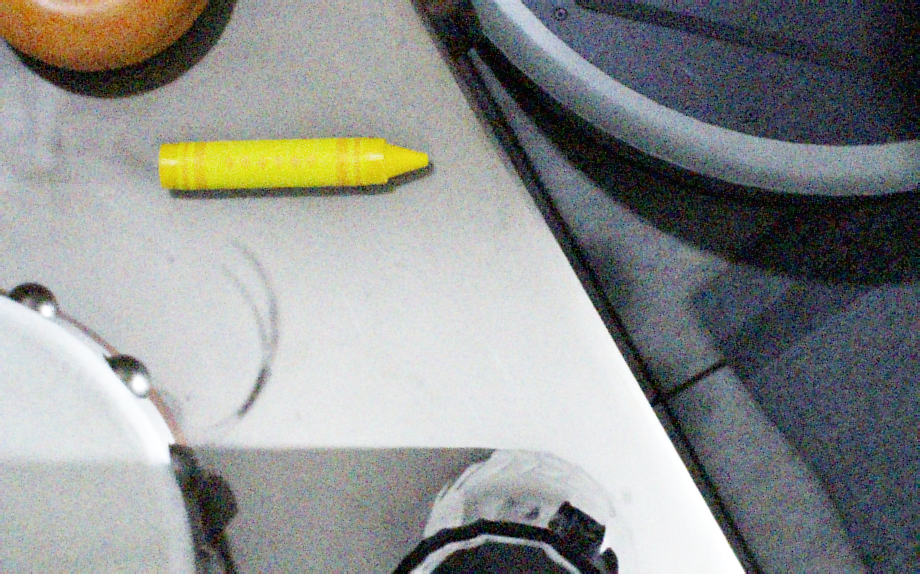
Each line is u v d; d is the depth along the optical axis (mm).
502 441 777
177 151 769
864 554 1632
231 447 783
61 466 735
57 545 735
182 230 784
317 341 781
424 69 779
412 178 779
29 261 787
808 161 1385
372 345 780
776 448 1646
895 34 1381
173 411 784
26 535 736
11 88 788
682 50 1389
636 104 1391
